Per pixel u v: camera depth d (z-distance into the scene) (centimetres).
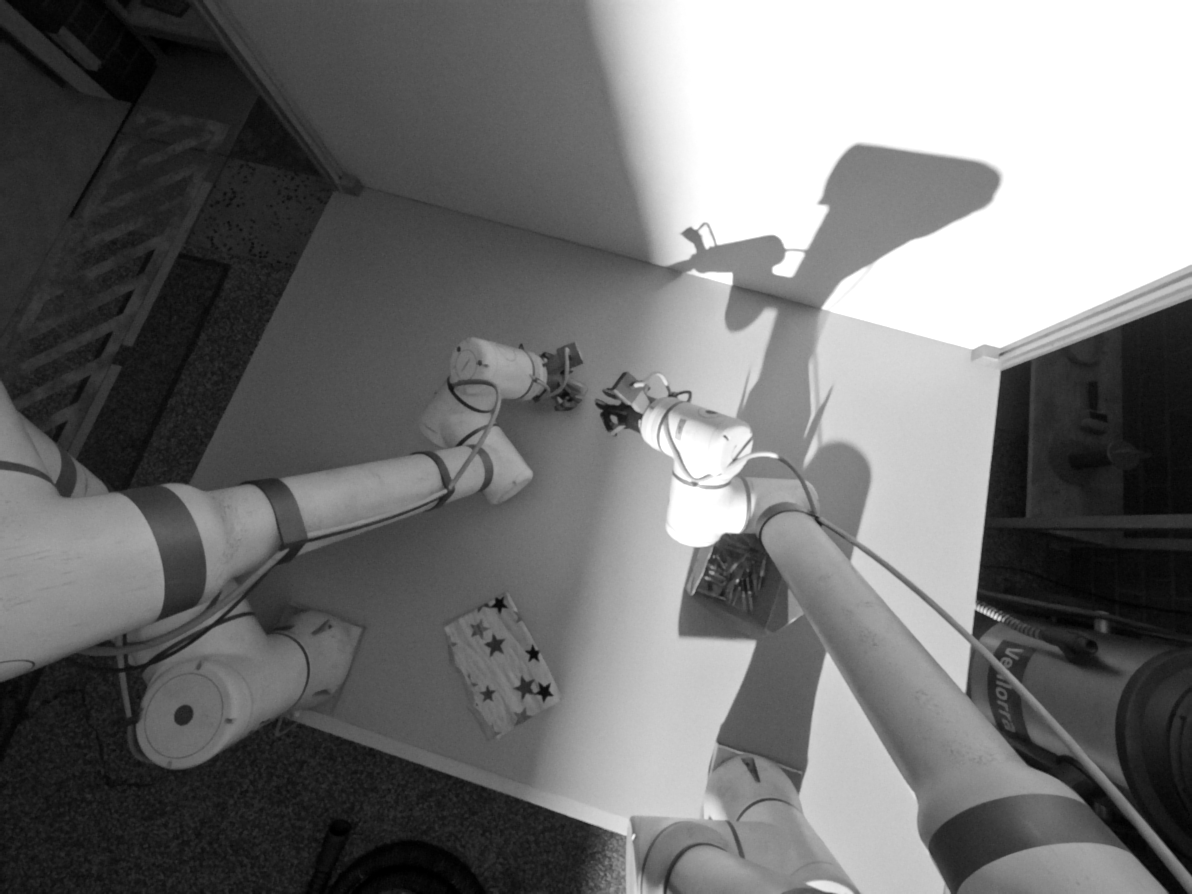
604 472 101.7
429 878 143.4
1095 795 99.3
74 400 181.9
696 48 62.5
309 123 100.4
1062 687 105.9
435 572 96.9
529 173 95.3
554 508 100.0
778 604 86.0
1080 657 105.9
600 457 102.5
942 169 68.6
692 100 69.7
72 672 160.3
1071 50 51.2
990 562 169.5
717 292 111.4
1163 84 51.7
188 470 175.9
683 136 76.2
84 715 157.4
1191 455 141.9
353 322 109.4
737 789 81.1
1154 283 76.0
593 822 87.3
